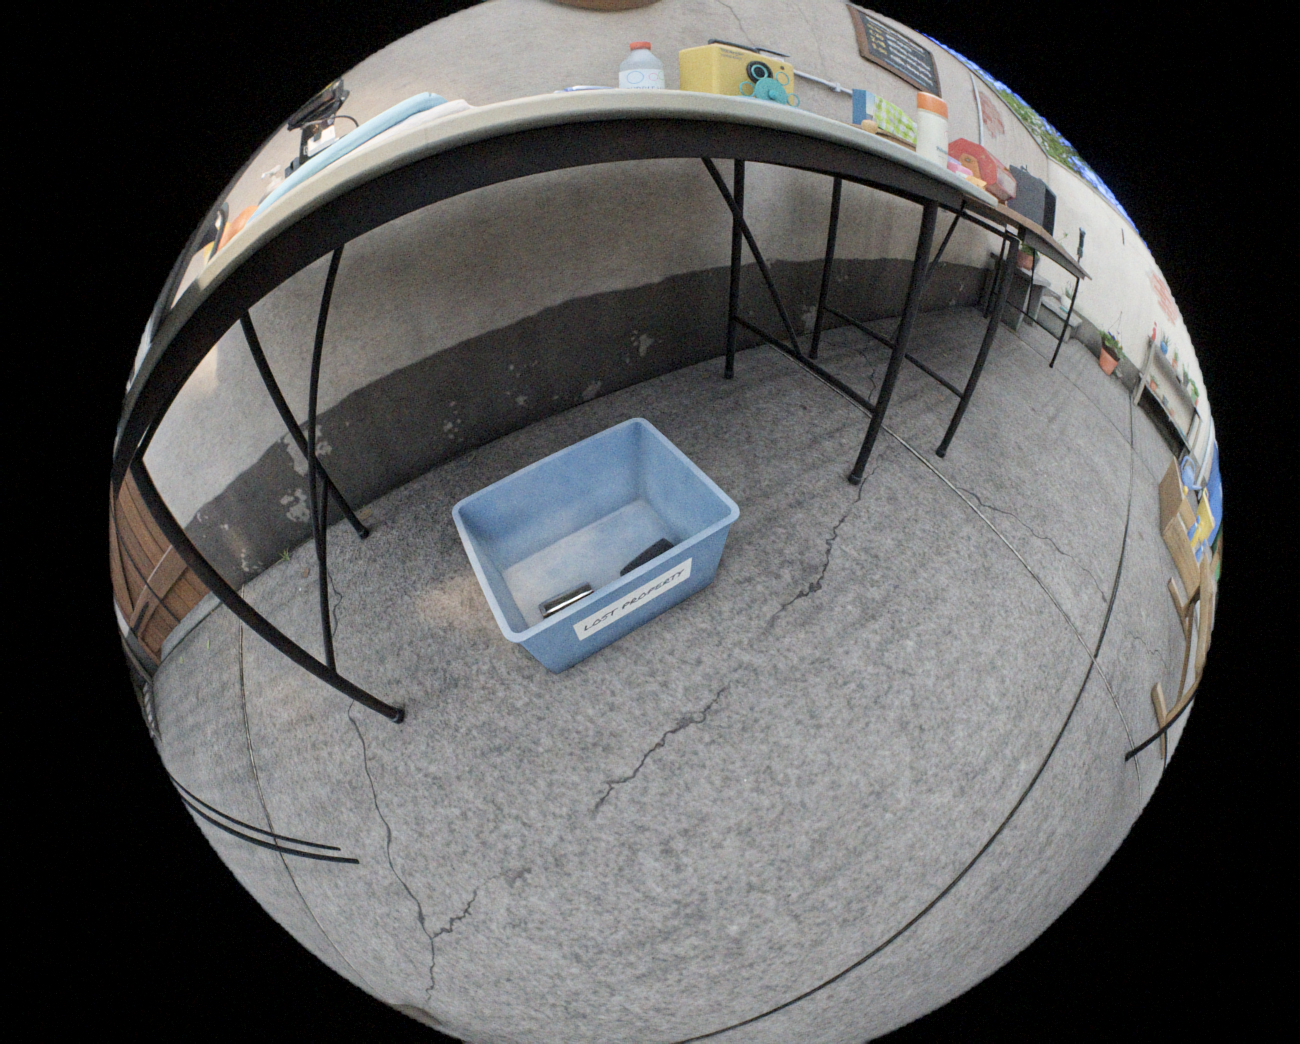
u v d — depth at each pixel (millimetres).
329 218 139
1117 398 1531
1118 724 440
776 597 771
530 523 773
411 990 190
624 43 396
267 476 692
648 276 969
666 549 811
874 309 1512
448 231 627
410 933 327
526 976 318
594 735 621
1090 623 645
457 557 836
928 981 200
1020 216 378
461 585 794
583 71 444
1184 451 1071
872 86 612
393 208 166
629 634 733
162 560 456
